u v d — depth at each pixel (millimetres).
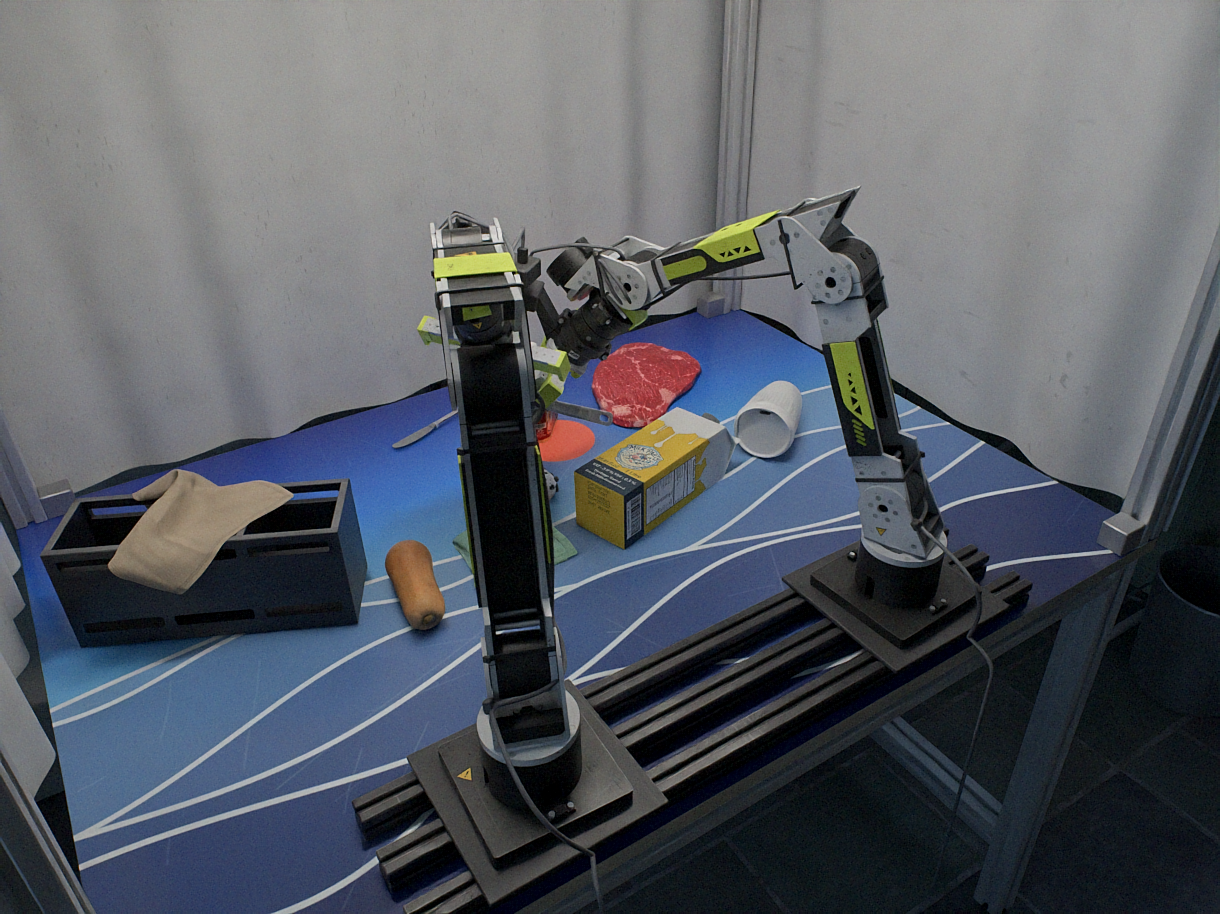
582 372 1199
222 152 1292
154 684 1079
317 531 1076
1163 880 1800
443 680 1076
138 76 1216
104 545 1170
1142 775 1997
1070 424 1339
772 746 986
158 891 868
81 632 1113
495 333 1060
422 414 1571
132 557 1041
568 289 1153
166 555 1049
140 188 1271
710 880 1811
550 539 868
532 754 840
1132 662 2213
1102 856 1843
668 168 1724
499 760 844
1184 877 1804
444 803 897
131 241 1290
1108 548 1249
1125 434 1306
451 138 1484
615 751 944
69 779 973
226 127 1283
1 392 1279
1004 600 1130
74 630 1110
